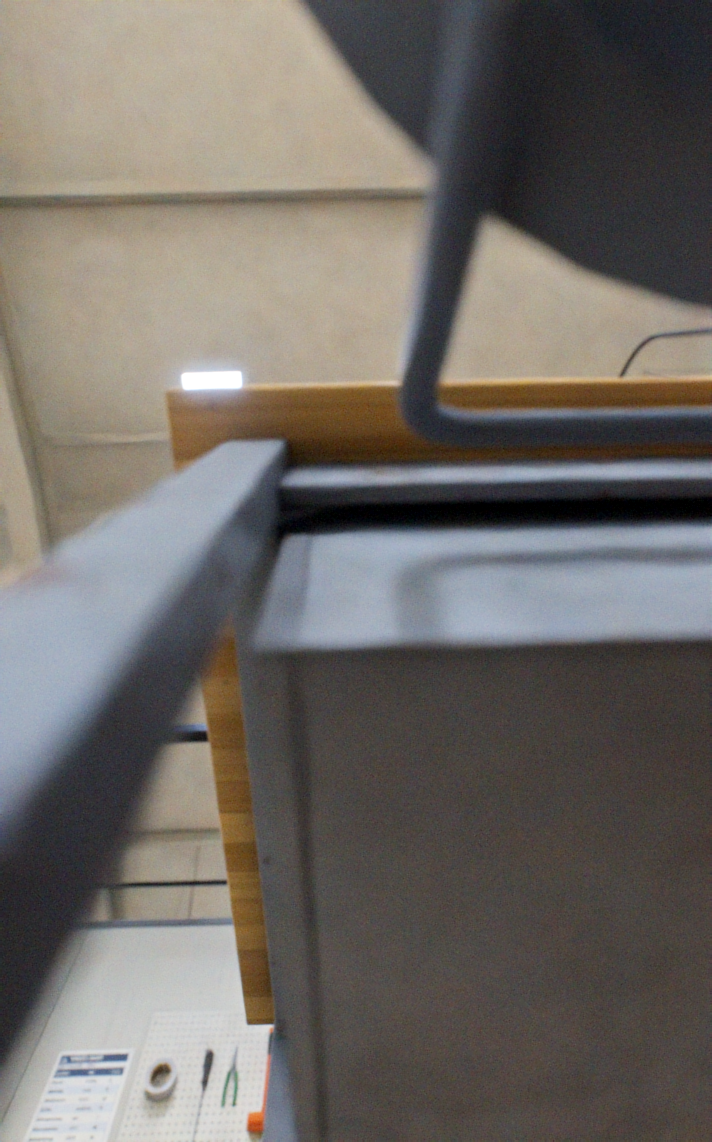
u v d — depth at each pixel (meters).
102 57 3.267
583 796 0.254
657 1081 0.326
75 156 3.490
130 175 3.552
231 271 3.755
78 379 4.023
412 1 0.166
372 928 0.281
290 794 0.252
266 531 0.324
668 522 0.385
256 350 3.952
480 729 0.241
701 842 0.265
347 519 0.409
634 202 0.186
